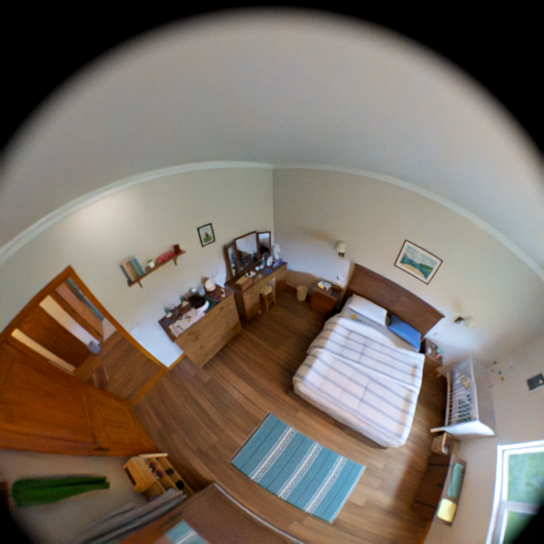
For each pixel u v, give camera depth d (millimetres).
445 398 1664
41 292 396
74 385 807
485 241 557
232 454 1529
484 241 567
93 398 1000
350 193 1402
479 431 674
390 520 717
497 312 731
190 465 1371
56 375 613
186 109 153
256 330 2739
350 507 988
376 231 1556
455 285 1130
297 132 428
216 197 1421
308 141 550
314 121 291
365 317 2128
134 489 651
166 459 1302
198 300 1798
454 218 722
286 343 2570
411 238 1277
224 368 2291
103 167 253
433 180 449
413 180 683
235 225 1925
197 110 173
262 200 1982
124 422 1262
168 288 1633
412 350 1735
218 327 2078
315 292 2587
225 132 394
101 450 632
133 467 796
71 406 624
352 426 1362
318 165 1293
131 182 631
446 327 1507
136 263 1032
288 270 3129
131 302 1283
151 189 823
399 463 1233
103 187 467
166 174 816
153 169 660
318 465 1421
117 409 1317
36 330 938
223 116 244
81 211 446
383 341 1795
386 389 1418
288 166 1518
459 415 1063
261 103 188
